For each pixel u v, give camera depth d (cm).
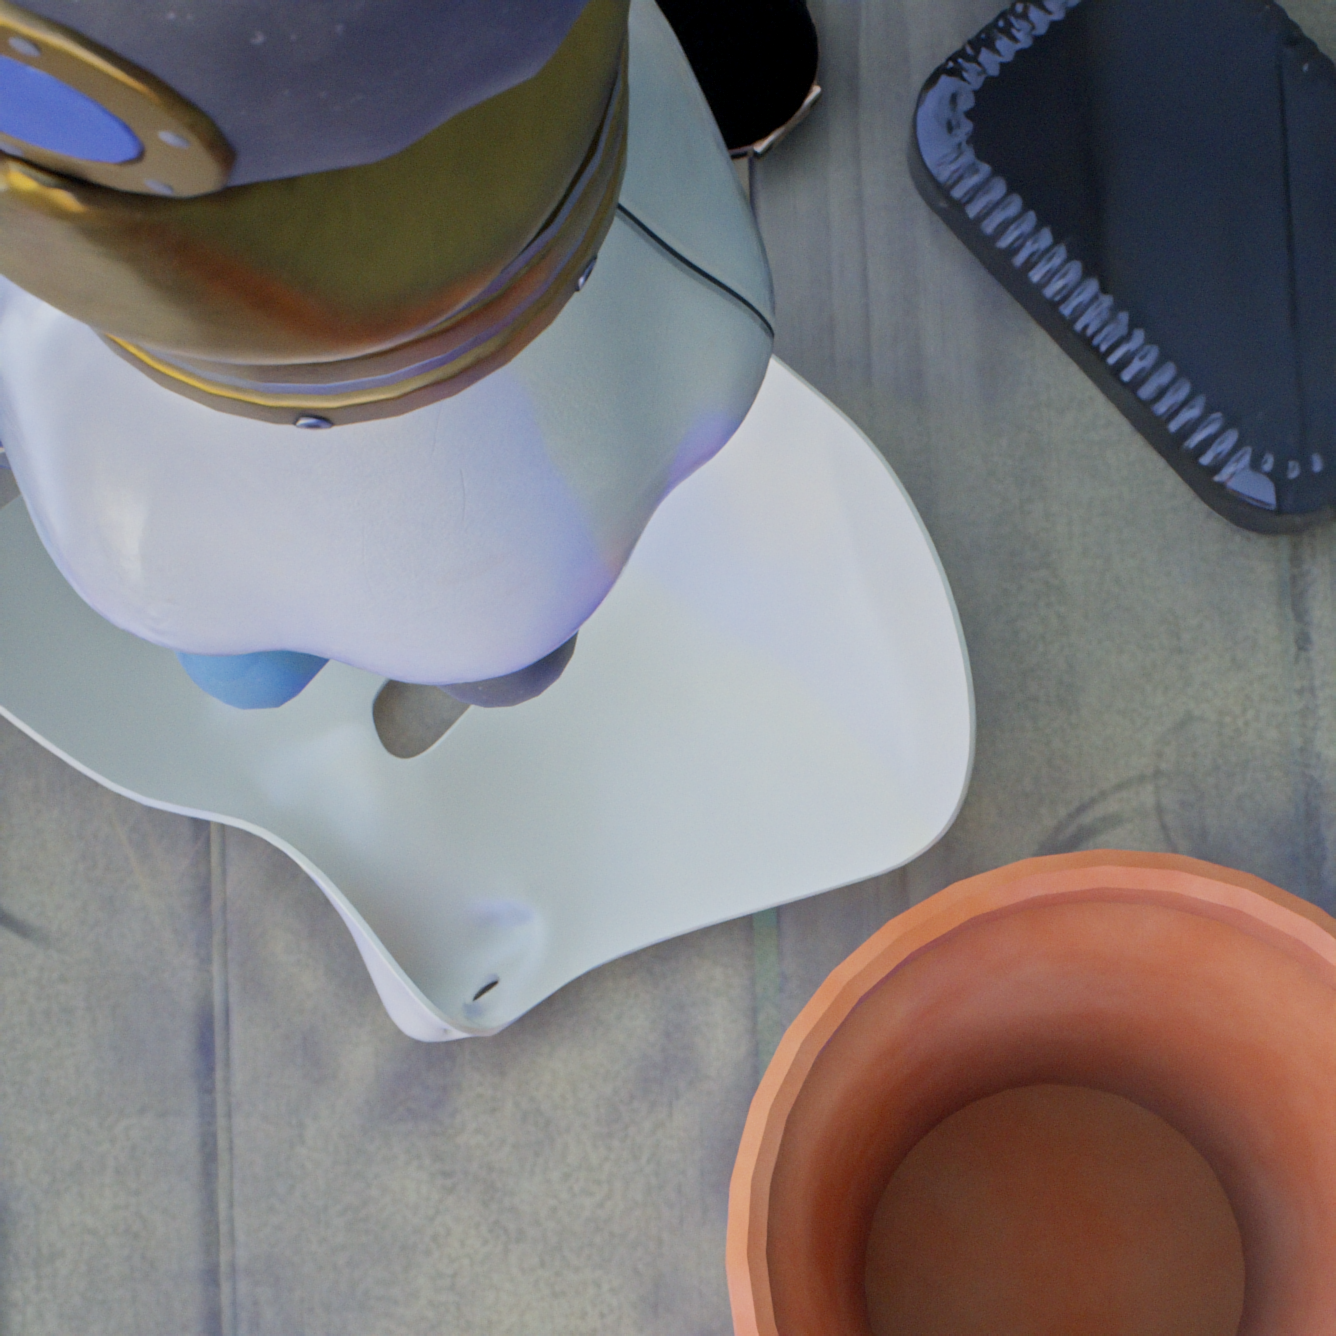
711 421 38.3
